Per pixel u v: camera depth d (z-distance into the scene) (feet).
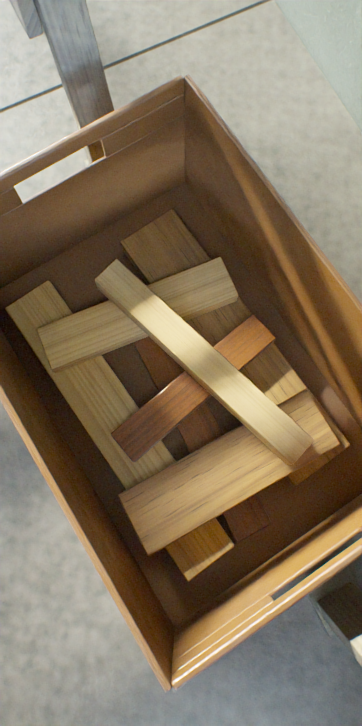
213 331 2.248
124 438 2.071
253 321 2.197
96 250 2.404
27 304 2.264
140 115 1.901
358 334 1.763
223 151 1.919
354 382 2.009
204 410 2.173
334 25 2.410
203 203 2.418
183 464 2.056
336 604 1.936
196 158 2.191
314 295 1.902
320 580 1.475
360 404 2.075
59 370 2.171
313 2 2.475
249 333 2.184
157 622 1.752
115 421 2.147
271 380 2.198
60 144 1.802
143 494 2.026
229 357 2.157
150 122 1.966
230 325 2.254
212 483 2.040
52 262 2.389
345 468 2.179
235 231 2.252
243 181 1.907
